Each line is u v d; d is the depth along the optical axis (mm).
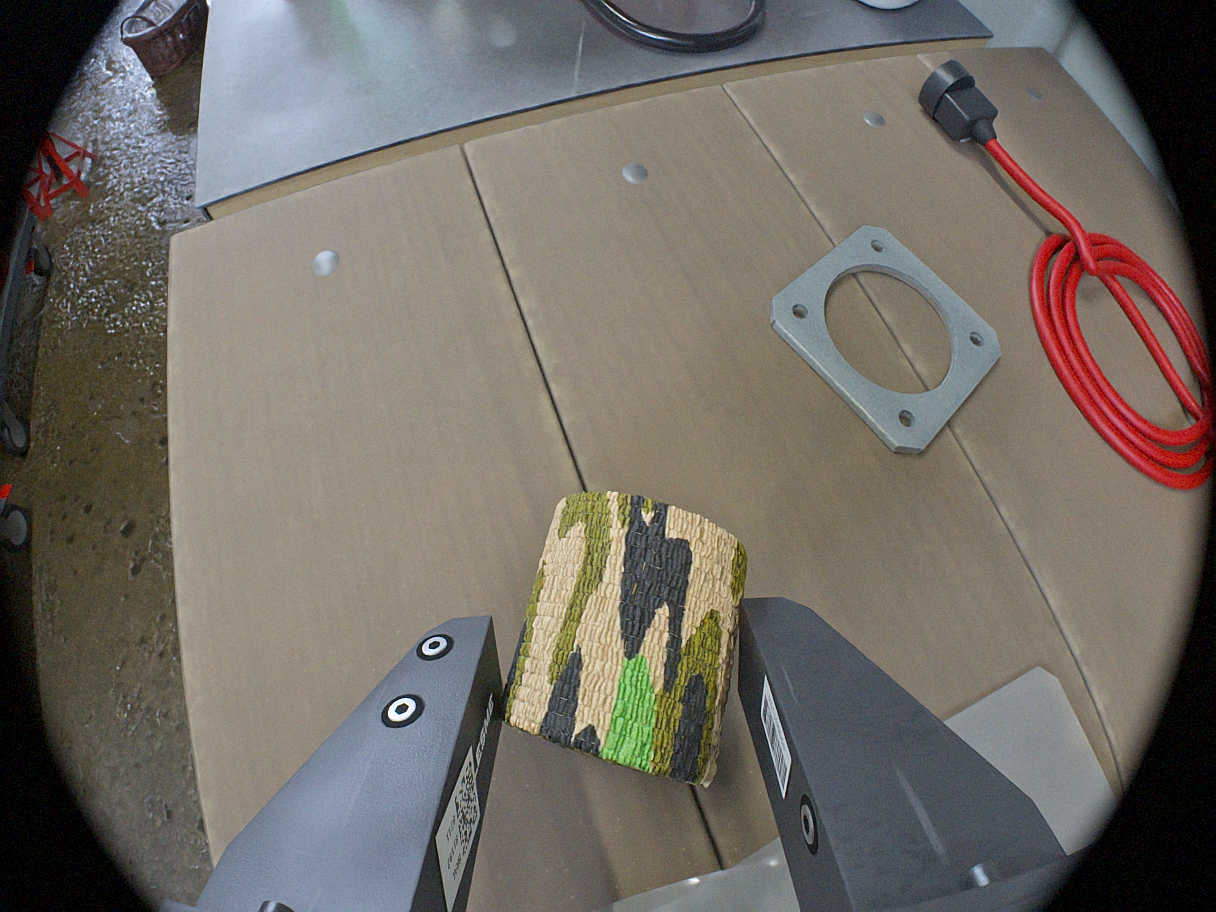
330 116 276
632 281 212
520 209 225
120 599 978
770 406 192
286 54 300
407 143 276
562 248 217
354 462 178
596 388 192
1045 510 180
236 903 66
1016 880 55
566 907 131
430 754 92
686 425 188
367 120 275
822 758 85
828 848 72
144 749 873
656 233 222
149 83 1641
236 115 277
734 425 189
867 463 185
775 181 238
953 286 219
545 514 173
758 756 114
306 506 171
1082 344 204
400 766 90
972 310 208
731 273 215
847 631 162
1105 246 221
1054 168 258
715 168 239
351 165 273
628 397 191
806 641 111
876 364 201
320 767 90
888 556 172
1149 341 210
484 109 280
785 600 124
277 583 161
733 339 203
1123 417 194
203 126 273
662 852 137
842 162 246
